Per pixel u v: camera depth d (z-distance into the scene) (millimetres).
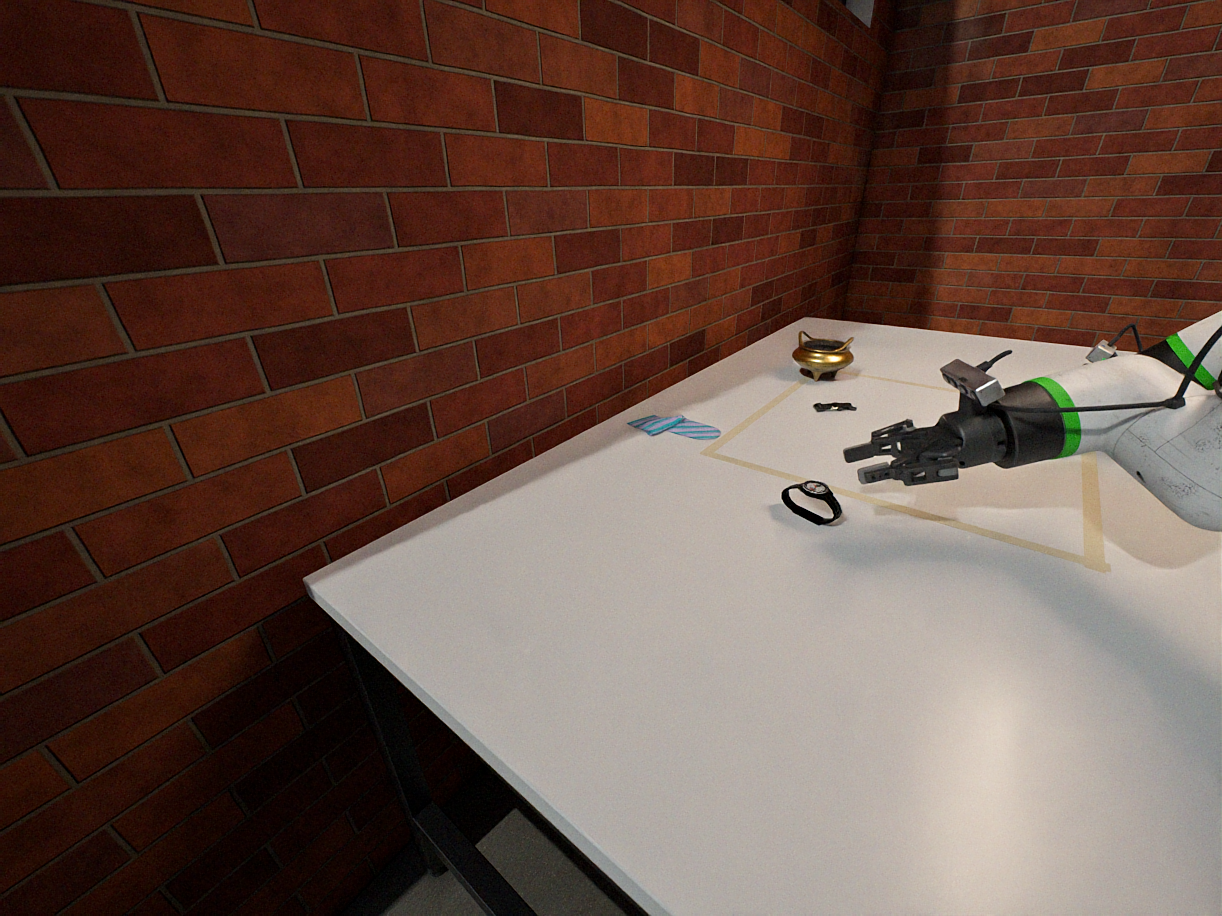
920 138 2326
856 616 584
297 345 645
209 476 605
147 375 537
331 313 668
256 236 582
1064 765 428
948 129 2257
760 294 1803
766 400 1199
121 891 642
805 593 620
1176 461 507
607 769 436
